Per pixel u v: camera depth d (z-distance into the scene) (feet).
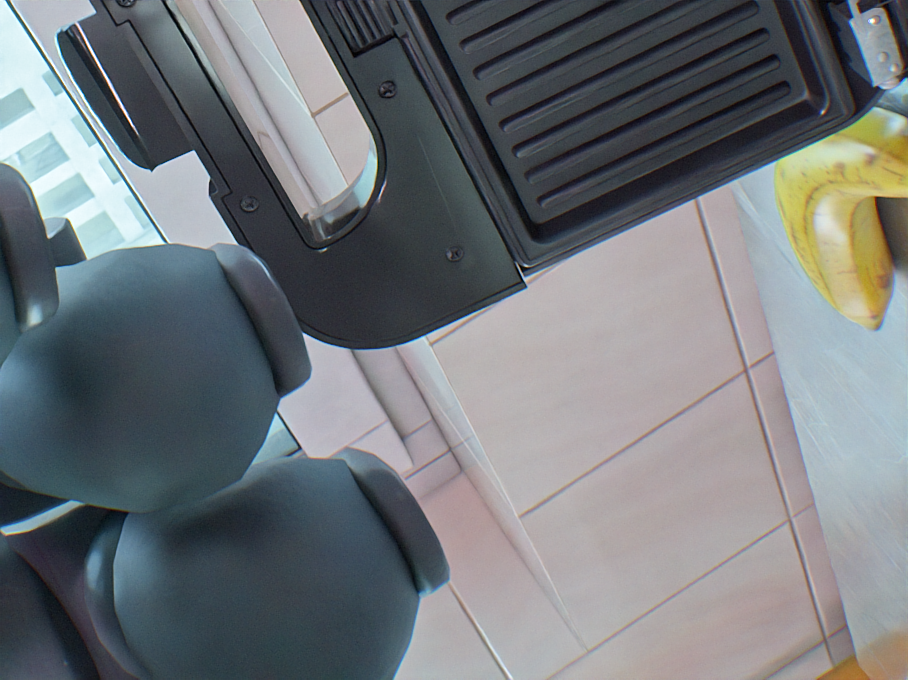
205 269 0.270
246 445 0.263
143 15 1.348
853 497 2.777
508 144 1.450
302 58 2.397
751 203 2.380
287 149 3.361
